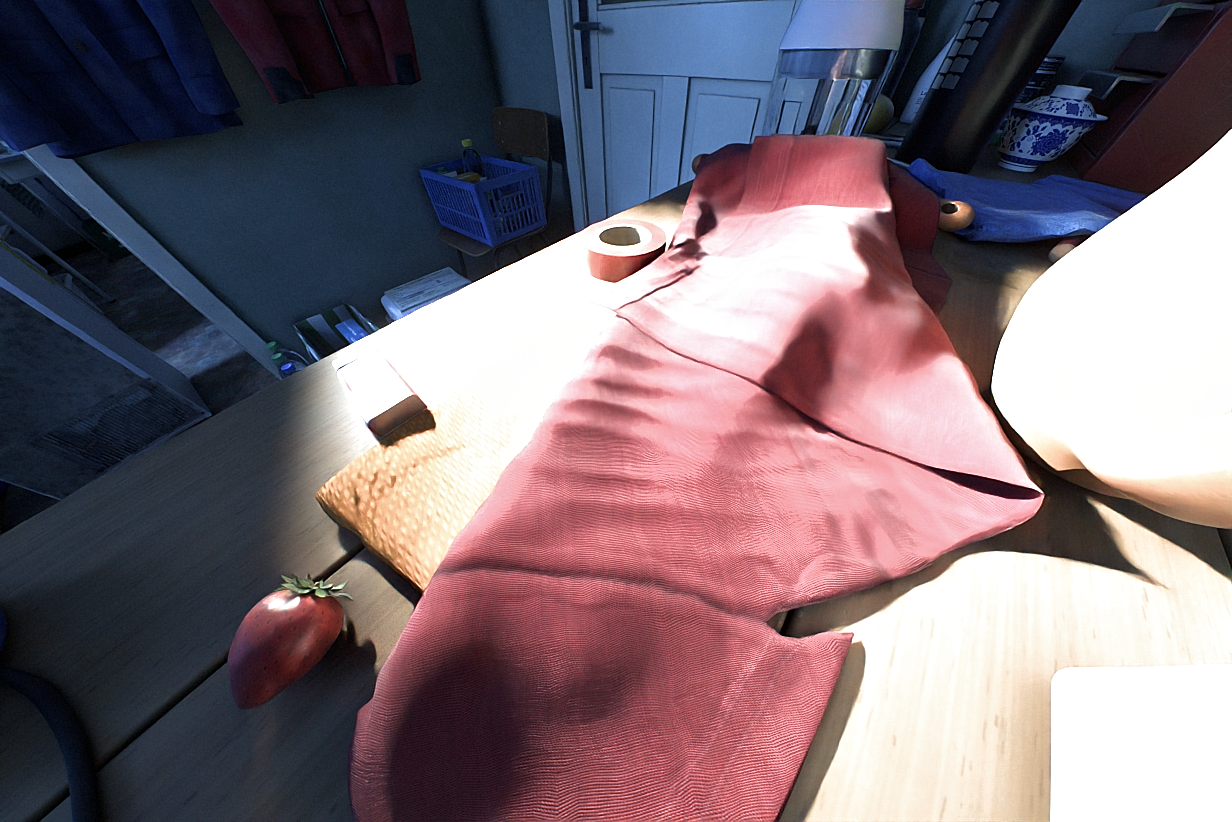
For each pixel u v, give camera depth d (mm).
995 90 313
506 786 68
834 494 111
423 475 115
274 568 101
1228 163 68
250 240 966
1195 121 306
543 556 87
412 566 96
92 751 71
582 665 77
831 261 153
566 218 1511
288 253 1051
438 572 83
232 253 948
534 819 65
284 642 72
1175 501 62
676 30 825
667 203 311
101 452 1118
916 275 212
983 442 113
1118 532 103
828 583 93
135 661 84
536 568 85
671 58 872
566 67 1050
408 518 104
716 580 92
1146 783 51
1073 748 63
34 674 81
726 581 92
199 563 101
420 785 65
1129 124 336
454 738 69
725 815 66
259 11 693
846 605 93
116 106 643
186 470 124
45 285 952
